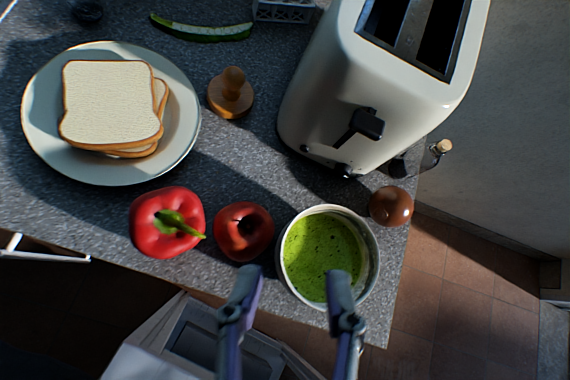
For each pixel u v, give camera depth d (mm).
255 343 1073
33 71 379
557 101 711
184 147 386
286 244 363
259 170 420
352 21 272
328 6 311
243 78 382
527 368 1487
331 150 385
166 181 387
